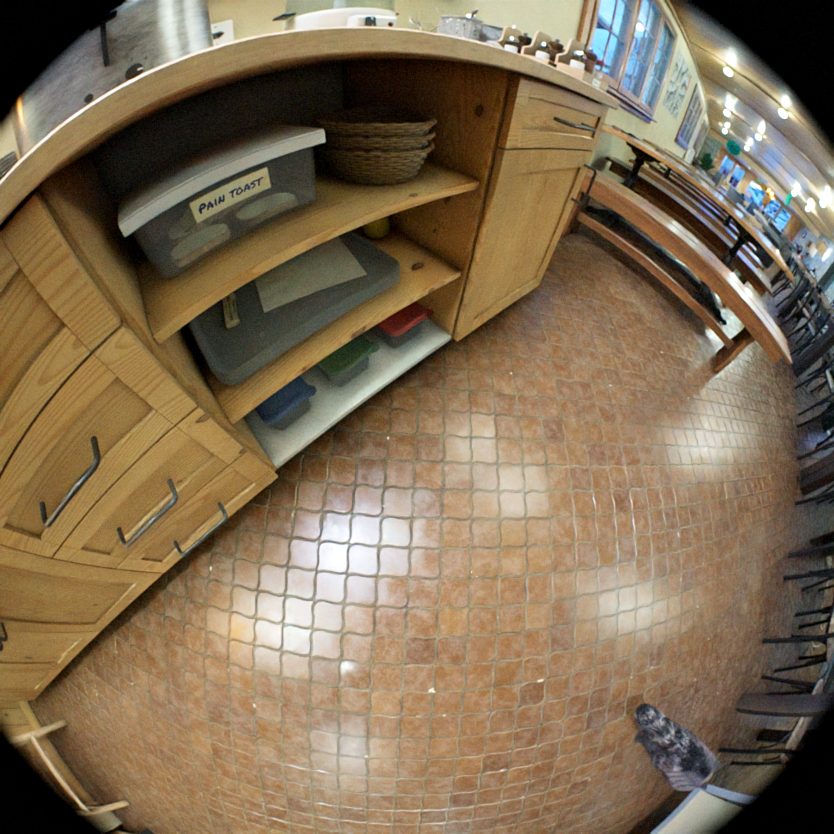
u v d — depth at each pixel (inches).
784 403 45.45
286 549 30.12
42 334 5.83
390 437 36.06
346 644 26.33
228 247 14.49
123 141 9.63
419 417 37.29
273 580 28.59
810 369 60.15
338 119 16.67
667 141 79.95
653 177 65.88
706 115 84.37
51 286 5.09
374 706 23.40
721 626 24.61
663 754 12.33
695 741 10.51
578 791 15.83
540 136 16.43
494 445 36.20
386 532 31.56
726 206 28.53
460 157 18.68
